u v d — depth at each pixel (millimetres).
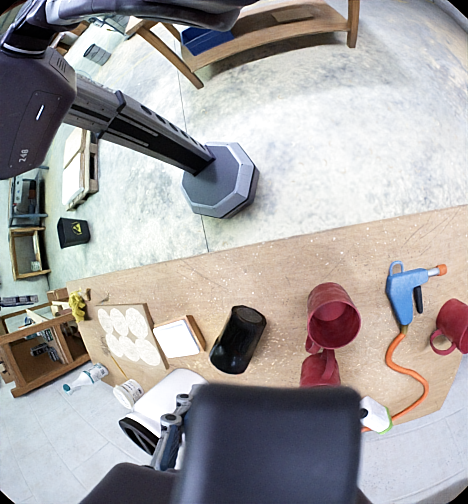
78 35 2709
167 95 1396
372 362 296
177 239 1497
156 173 1513
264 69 1057
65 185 1887
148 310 495
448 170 676
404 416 253
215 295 411
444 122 594
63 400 560
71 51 2932
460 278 205
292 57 956
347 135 950
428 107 630
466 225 190
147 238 1622
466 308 162
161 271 461
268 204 1206
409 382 257
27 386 505
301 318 348
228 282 396
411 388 253
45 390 593
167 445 69
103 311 574
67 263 2431
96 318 640
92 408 559
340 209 1043
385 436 259
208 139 1302
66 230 1694
